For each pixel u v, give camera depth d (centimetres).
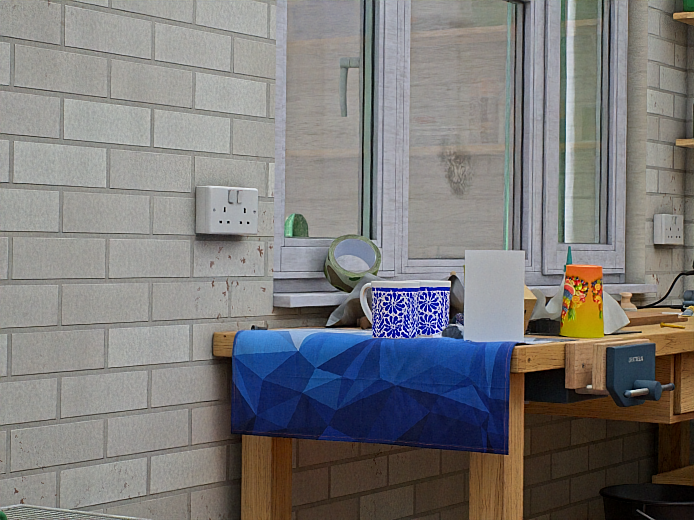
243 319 304.4
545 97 420.7
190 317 291.2
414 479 357.4
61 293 263.4
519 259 271.2
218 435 298.5
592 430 434.7
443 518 368.4
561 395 278.5
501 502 270.3
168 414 286.4
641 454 462.6
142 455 280.7
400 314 277.1
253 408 288.8
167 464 286.4
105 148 271.7
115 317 274.4
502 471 270.2
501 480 270.3
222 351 295.0
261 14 307.8
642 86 463.3
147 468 281.9
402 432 272.2
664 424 464.5
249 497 298.6
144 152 280.1
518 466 274.0
